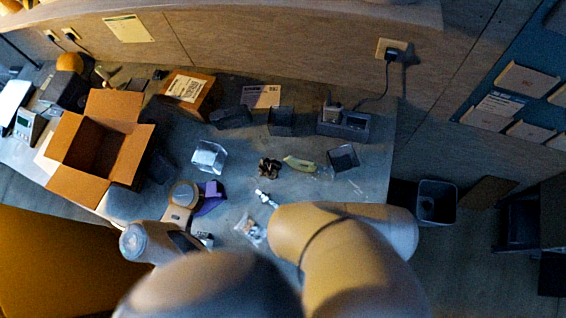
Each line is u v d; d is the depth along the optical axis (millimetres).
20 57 1369
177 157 898
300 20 699
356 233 256
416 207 1336
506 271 1325
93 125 909
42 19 537
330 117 788
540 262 1291
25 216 993
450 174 1356
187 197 774
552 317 1133
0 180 2134
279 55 870
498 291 1288
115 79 1106
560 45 444
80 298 809
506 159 1019
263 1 397
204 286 101
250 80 986
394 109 867
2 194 2056
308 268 251
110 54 1113
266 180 826
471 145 1019
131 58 1110
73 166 842
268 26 753
